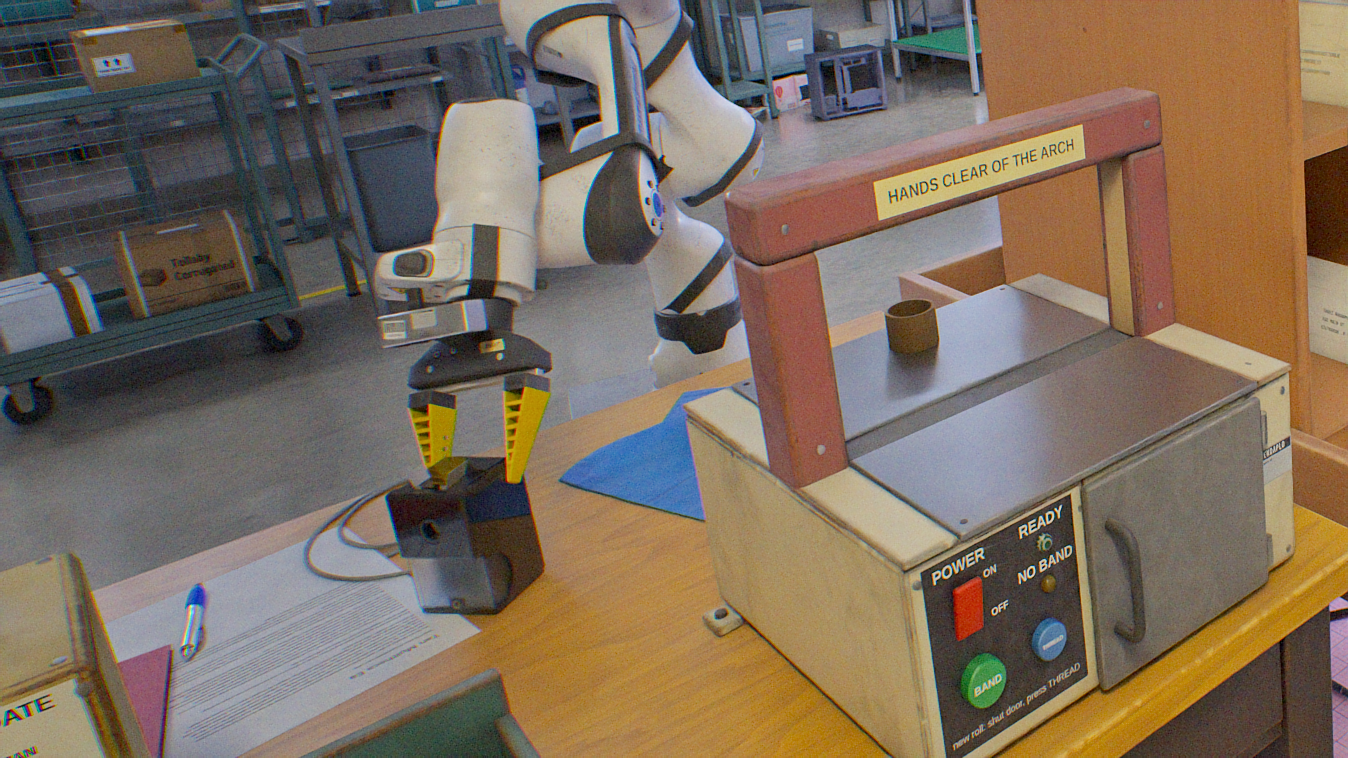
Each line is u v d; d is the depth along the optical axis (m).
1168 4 1.323
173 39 3.950
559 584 1.182
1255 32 1.241
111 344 3.898
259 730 1.010
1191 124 1.343
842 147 6.470
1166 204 1.148
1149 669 1.015
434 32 4.330
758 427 1.029
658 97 1.680
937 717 0.875
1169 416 1.002
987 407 1.036
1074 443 0.969
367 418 3.715
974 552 0.872
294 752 0.983
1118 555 0.960
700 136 1.726
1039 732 0.953
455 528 1.106
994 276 1.968
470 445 3.506
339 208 5.943
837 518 0.890
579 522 1.288
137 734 0.776
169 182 6.119
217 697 1.053
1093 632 0.971
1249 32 1.247
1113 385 1.061
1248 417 1.042
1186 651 1.034
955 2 9.091
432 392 1.174
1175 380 1.063
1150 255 1.144
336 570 1.229
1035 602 0.921
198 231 4.120
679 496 1.321
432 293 1.184
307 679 1.069
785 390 0.908
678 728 0.982
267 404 3.855
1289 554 1.134
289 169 5.367
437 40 4.341
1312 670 1.192
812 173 0.923
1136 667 0.997
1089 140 1.068
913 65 8.294
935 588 0.853
